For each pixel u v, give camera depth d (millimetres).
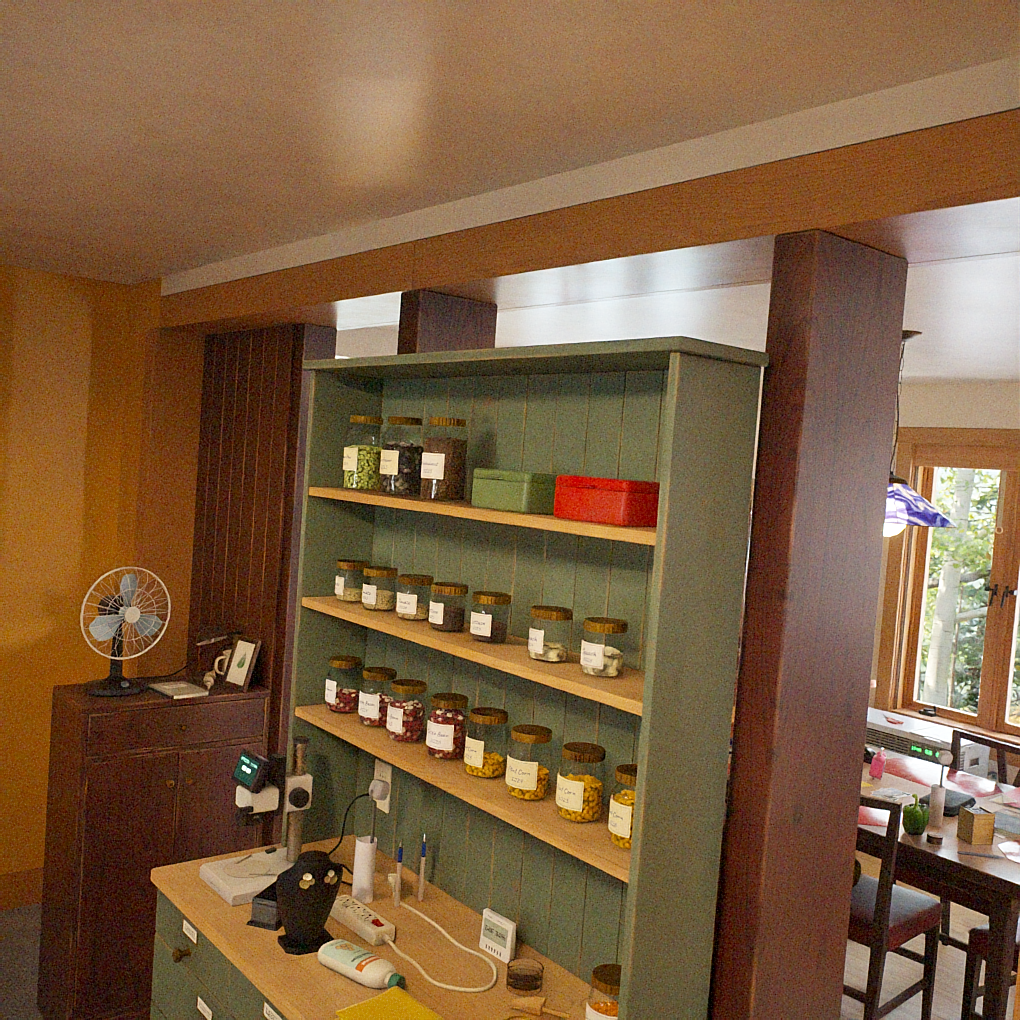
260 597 3455
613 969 1698
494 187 2214
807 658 1675
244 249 3128
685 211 1811
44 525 3914
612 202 1954
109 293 3994
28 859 3978
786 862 1686
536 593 2029
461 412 2239
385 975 1809
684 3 1287
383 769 2435
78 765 3011
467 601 2204
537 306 2600
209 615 3778
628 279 2145
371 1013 1700
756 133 1696
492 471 1901
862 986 3818
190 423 3873
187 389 3854
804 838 1713
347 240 2730
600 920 1868
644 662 1800
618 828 1645
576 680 1686
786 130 1650
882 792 3727
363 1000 1779
